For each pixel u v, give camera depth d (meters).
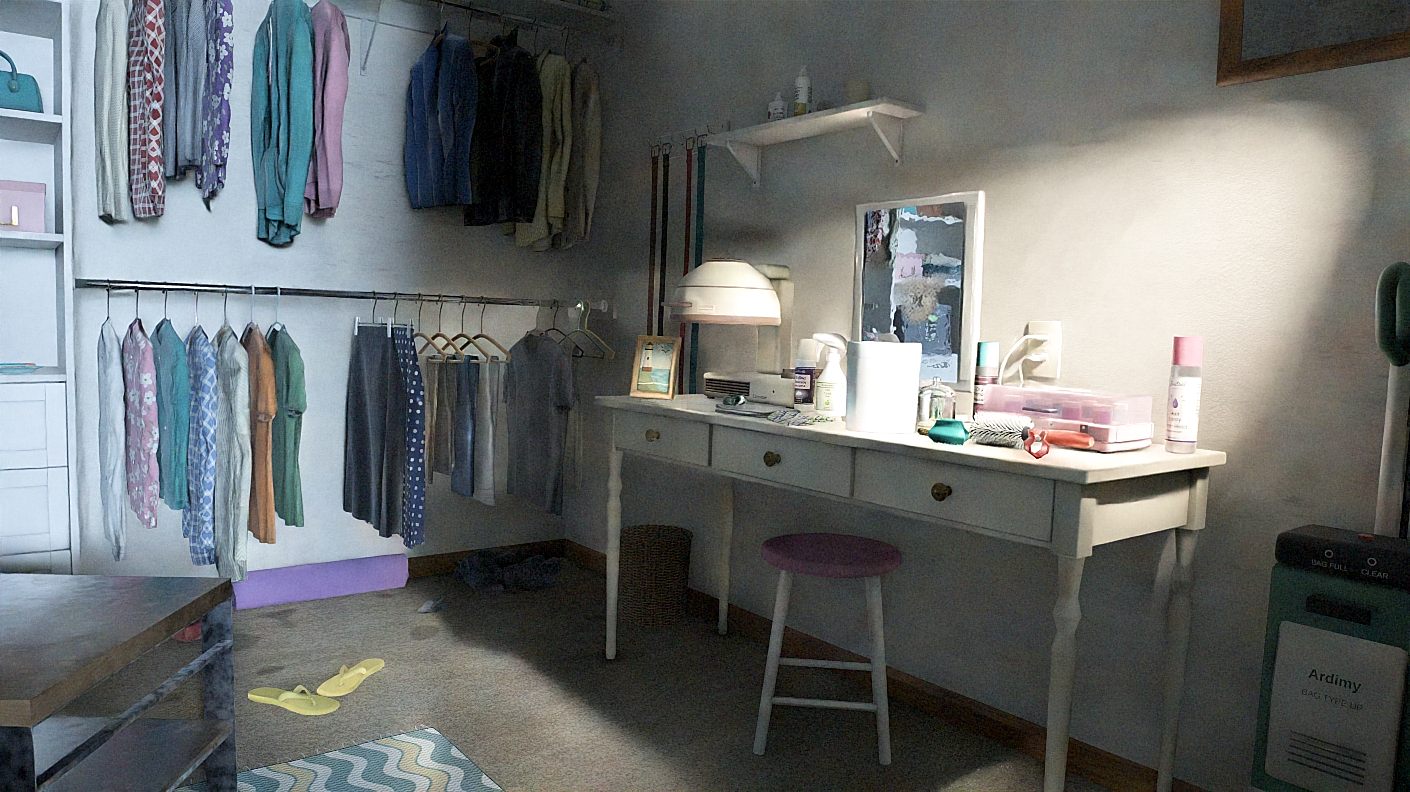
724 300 2.429
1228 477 1.787
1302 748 1.467
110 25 2.275
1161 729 1.830
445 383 3.034
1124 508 1.615
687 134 3.087
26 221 2.348
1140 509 1.651
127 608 1.563
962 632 2.292
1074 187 2.024
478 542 3.608
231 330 2.646
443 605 3.058
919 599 2.396
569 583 3.448
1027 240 2.120
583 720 2.256
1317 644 1.453
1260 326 1.733
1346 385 1.622
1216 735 1.814
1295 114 1.672
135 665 2.480
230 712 1.792
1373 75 1.572
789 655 2.761
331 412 3.224
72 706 2.202
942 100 2.294
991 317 2.202
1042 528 1.555
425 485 3.019
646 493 3.366
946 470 1.708
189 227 2.903
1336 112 1.620
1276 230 1.705
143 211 2.531
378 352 2.944
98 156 2.640
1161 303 1.881
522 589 3.298
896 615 2.458
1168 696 1.812
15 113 2.273
